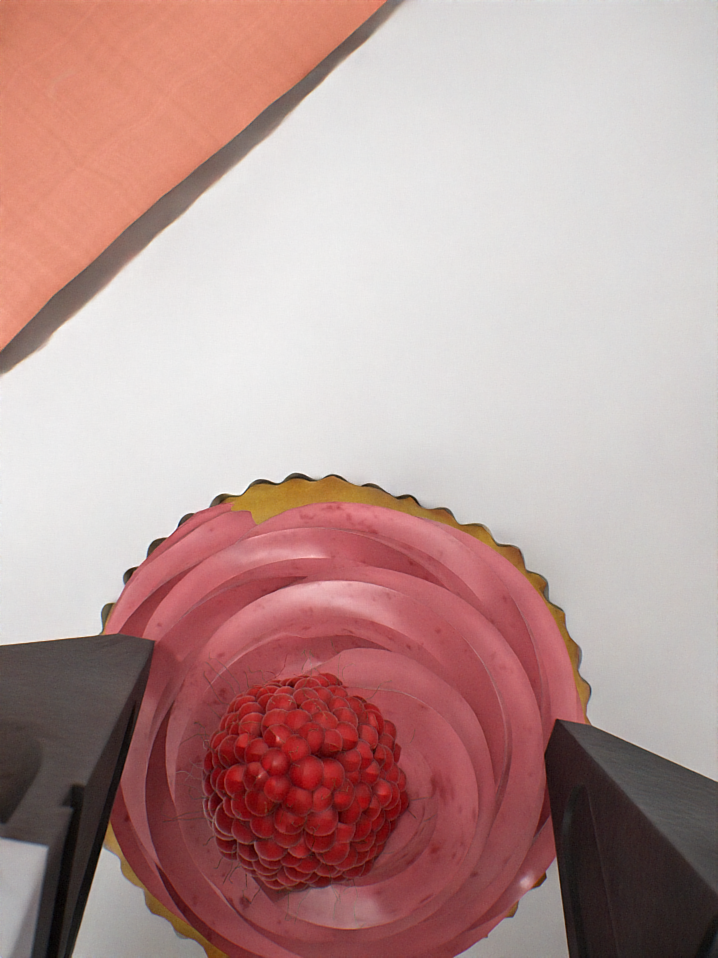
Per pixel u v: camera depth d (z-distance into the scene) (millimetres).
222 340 185
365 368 186
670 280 189
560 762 131
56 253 174
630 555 187
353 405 186
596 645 187
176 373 185
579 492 187
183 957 183
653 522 188
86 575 184
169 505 184
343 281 186
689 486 188
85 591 184
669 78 189
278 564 140
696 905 90
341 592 131
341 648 128
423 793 119
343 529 143
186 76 177
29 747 88
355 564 140
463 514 186
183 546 151
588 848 118
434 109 187
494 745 130
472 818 121
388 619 130
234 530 153
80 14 177
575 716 144
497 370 187
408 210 187
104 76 177
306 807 105
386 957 135
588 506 187
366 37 187
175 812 137
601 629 187
